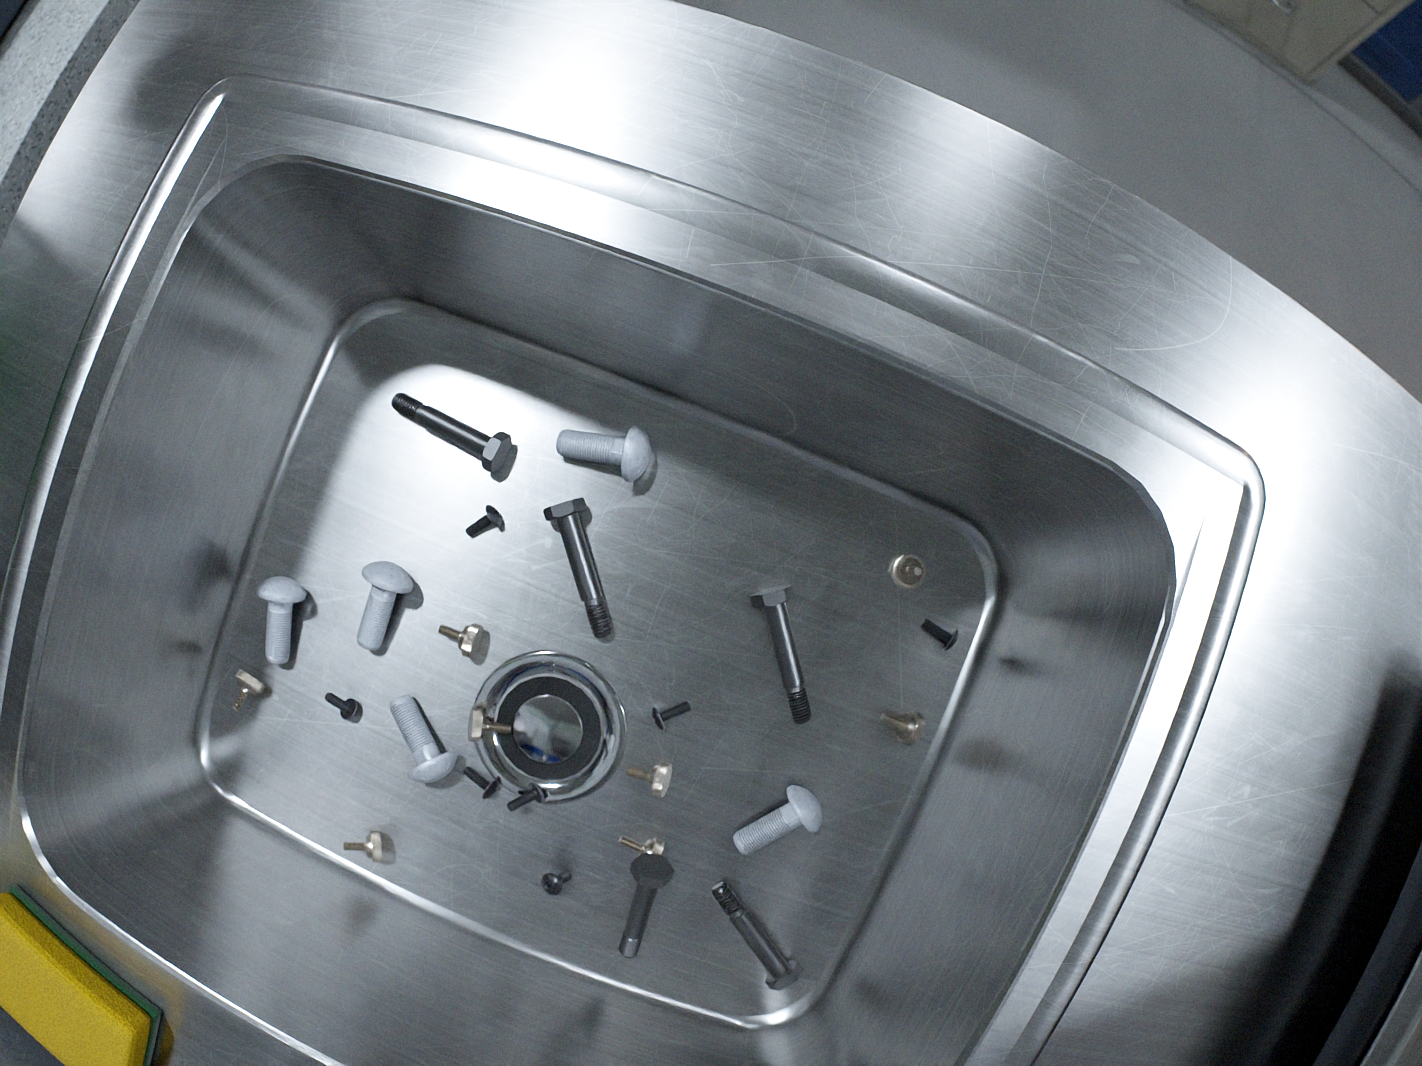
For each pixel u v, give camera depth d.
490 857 0.468
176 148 0.306
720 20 0.313
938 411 0.334
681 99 0.312
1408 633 0.307
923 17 1.252
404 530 0.474
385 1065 0.310
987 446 0.348
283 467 0.474
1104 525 0.349
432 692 0.471
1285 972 0.300
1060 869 0.303
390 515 0.475
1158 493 0.305
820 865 0.470
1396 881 0.302
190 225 0.309
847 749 0.472
